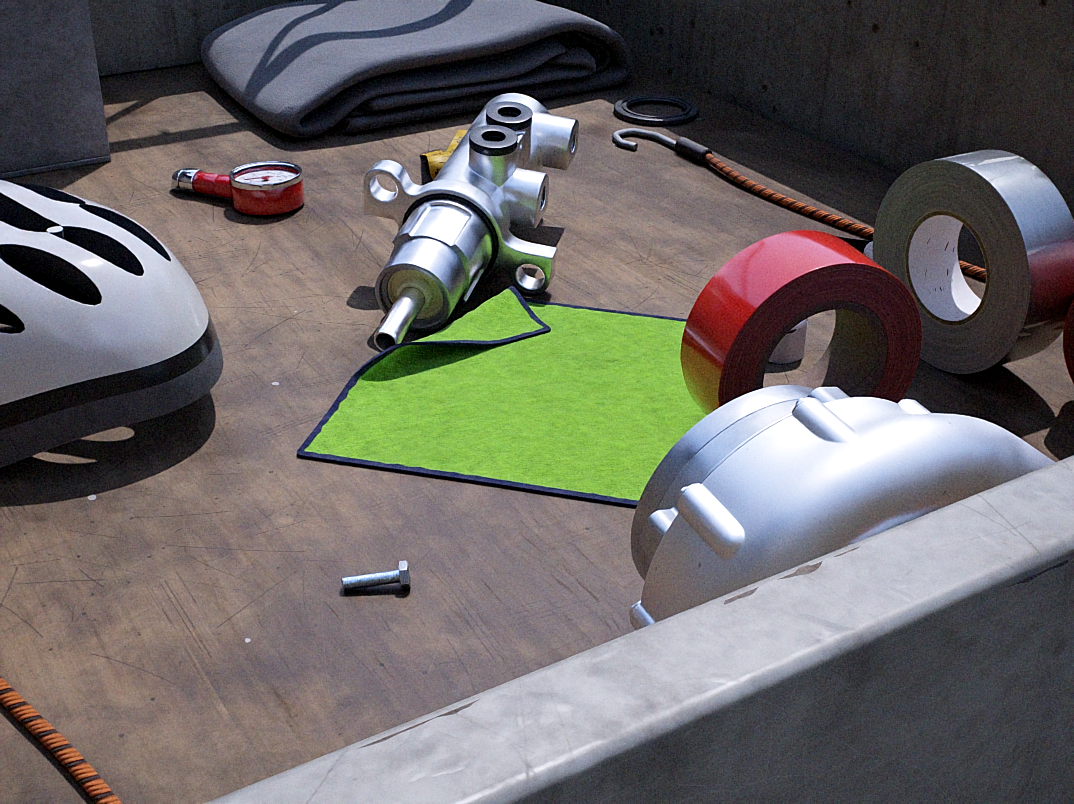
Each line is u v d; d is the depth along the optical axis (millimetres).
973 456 545
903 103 1264
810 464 532
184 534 753
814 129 1376
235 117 1384
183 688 645
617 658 212
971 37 1178
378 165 1001
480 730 198
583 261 1084
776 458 542
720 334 768
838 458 529
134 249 812
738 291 769
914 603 225
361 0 1535
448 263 952
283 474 807
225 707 634
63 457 820
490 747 195
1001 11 1144
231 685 647
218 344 855
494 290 1034
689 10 1499
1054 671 257
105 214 851
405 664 662
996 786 266
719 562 534
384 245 1106
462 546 747
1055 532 243
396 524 764
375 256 1086
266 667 658
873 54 1281
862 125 1317
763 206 1192
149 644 672
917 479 530
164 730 620
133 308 789
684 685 207
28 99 1203
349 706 636
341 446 831
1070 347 853
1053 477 259
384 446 832
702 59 1501
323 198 1194
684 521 552
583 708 202
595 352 944
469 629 685
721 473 550
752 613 222
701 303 791
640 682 207
